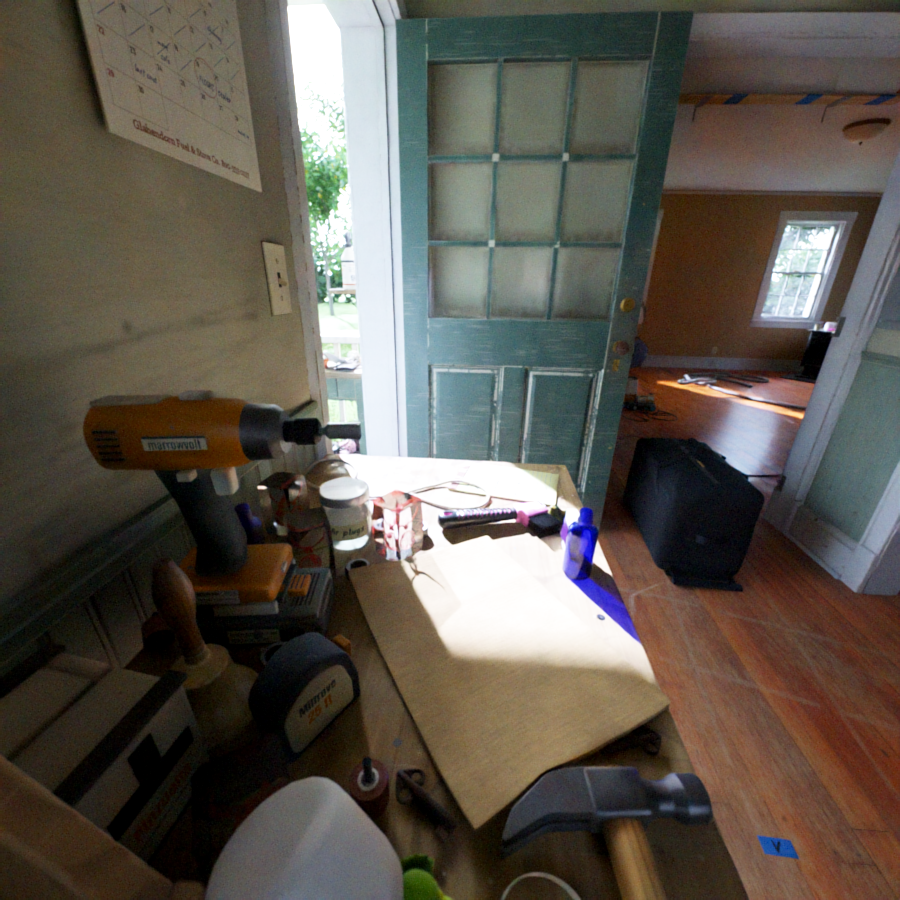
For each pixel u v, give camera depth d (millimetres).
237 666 364
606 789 276
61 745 228
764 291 6062
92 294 374
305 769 310
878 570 1666
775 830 955
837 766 1086
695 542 1761
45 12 317
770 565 1894
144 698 252
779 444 3389
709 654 1428
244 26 573
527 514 617
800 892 853
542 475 790
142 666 390
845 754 1115
